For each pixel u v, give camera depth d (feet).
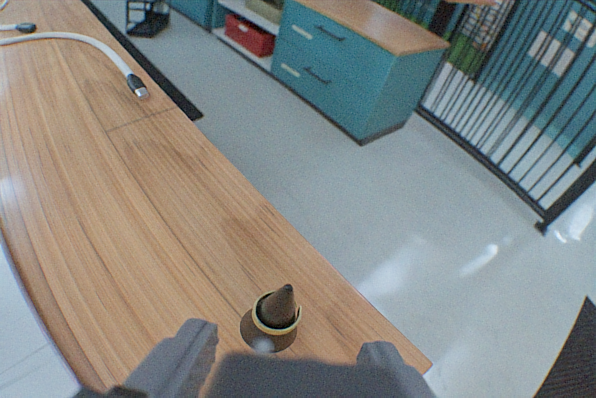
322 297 0.640
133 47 6.487
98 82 0.910
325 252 4.332
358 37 4.490
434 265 4.505
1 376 0.367
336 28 4.671
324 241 4.431
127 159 0.752
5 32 1.058
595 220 5.989
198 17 7.049
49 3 1.276
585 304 4.503
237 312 0.590
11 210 0.599
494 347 3.839
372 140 5.798
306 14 4.920
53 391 0.388
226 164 0.798
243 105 5.821
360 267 4.287
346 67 4.911
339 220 4.683
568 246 5.285
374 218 4.818
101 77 0.927
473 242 4.892
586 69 3.702
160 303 0.569
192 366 0.275
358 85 4.918
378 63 4.481
